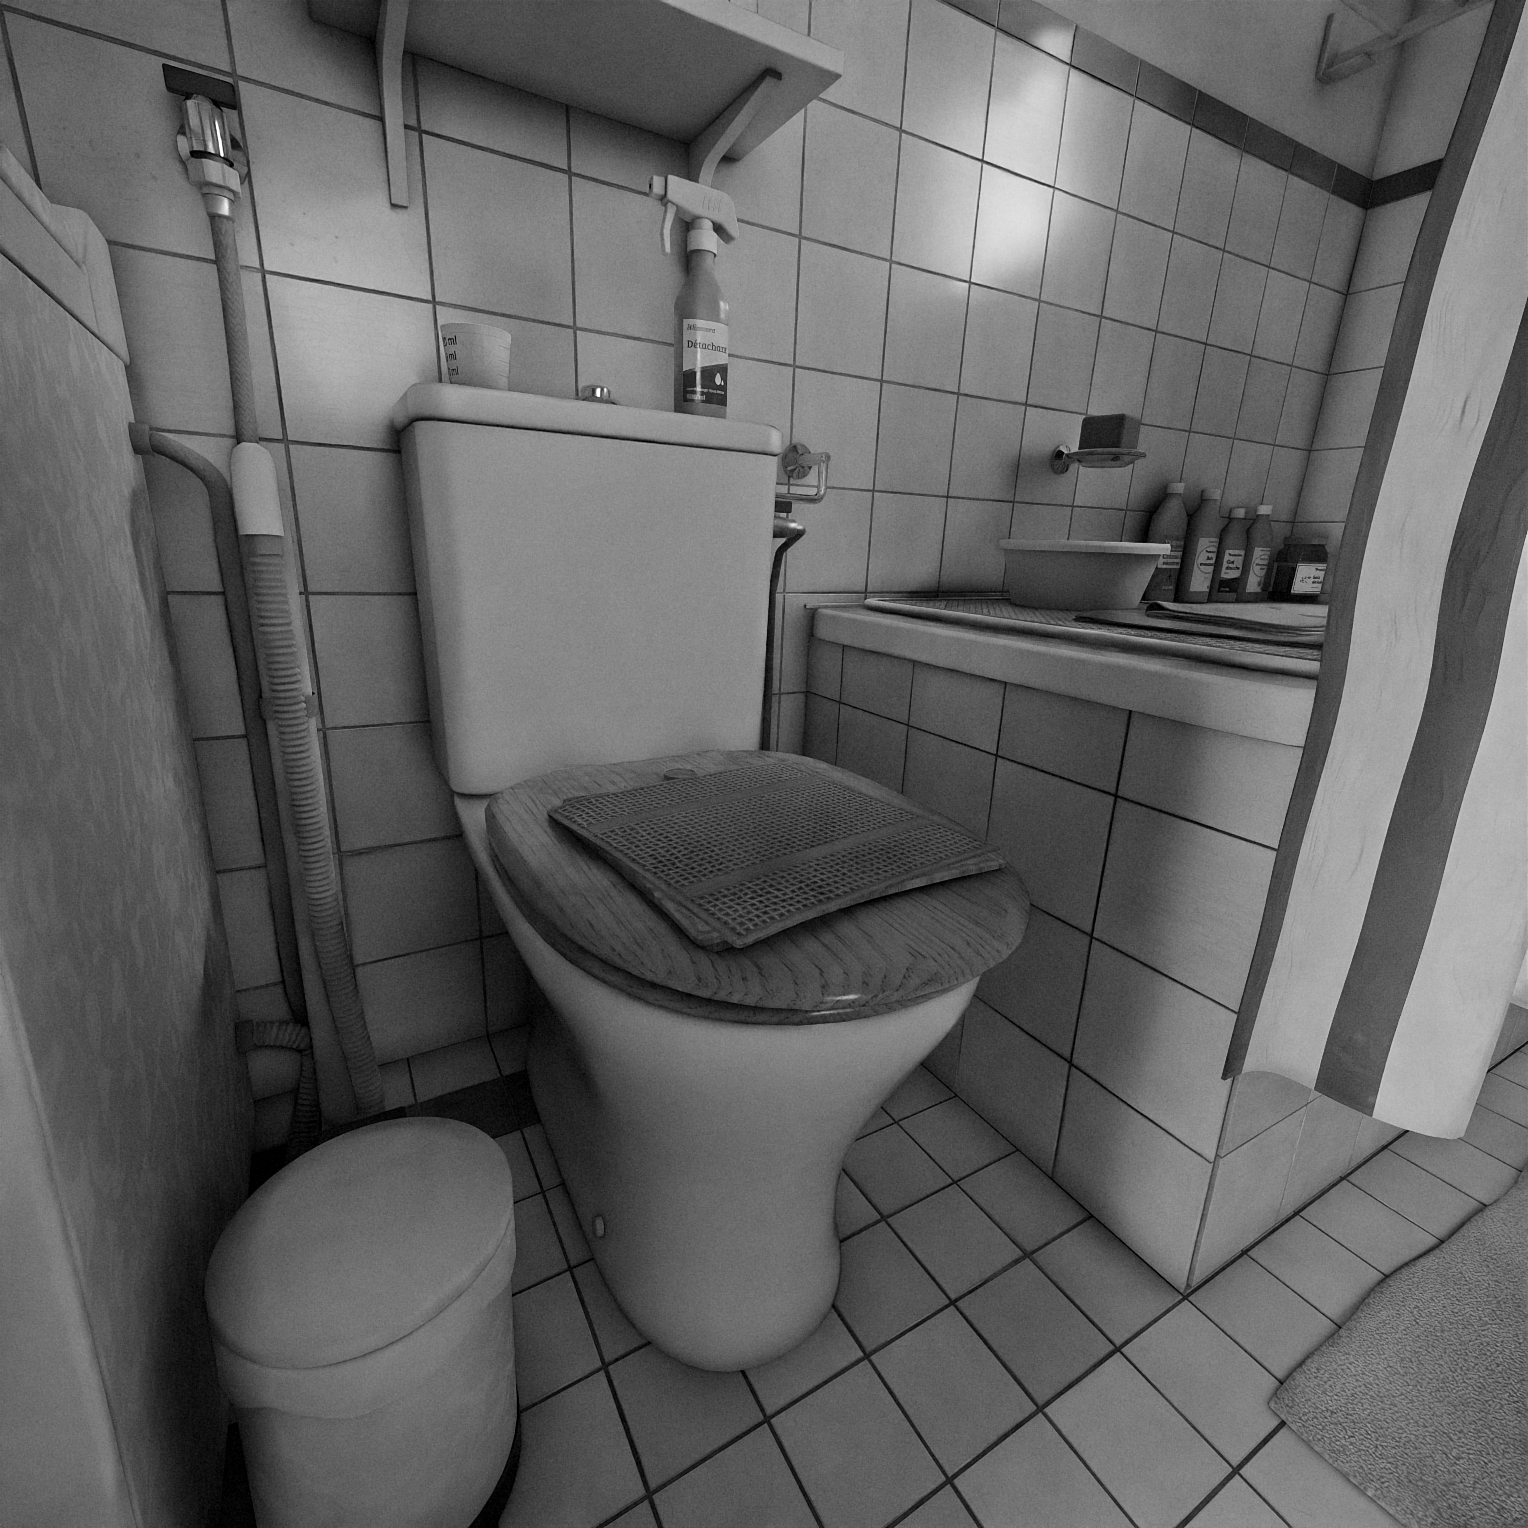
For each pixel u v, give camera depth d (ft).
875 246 3.435
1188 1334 2.282
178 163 2.264
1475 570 1.469
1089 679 2.386
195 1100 1.903
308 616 2.706
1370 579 1.570
